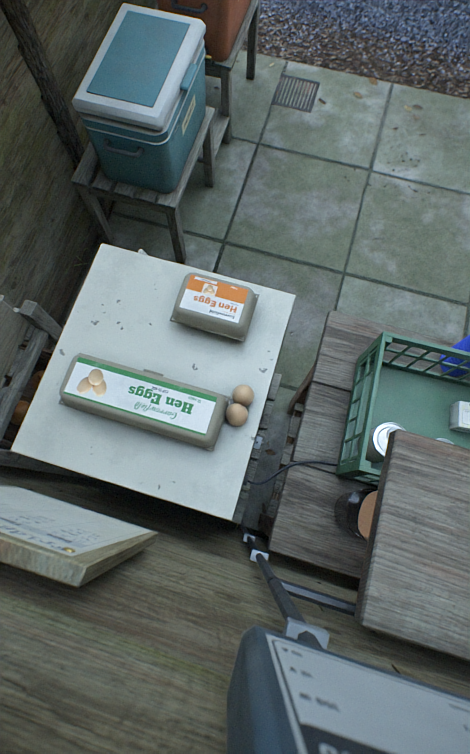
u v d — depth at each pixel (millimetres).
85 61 1671
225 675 257
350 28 2542
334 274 2071
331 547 917
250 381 808
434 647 424
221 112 2116
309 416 998
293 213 2169
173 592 415
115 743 171
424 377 1015
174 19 1471
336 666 184
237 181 2225
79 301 856
